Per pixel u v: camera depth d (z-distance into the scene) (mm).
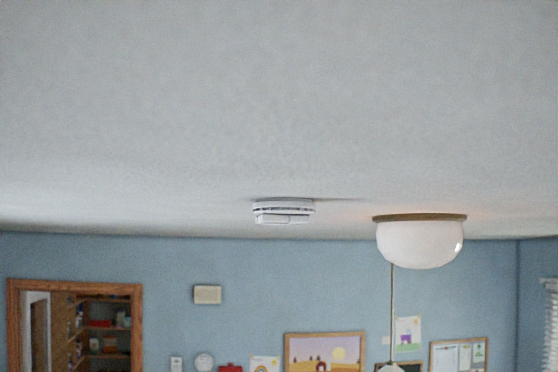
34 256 3793
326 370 4063
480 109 433
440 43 298
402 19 268
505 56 311
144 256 3938
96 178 881
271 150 627
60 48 307
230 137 559
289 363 4009
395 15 264
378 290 4217
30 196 1203
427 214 1537
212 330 3961
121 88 390
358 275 4203
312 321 4098
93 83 377
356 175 817
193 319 3946
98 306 6207
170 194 1112
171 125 507
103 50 313
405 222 1570
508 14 253
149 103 431
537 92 379
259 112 459
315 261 4157
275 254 4110
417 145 586
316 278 4143
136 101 425
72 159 697
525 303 4315
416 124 491
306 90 395
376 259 4244
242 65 343
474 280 4373
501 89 377
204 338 3943
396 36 291
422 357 4217
